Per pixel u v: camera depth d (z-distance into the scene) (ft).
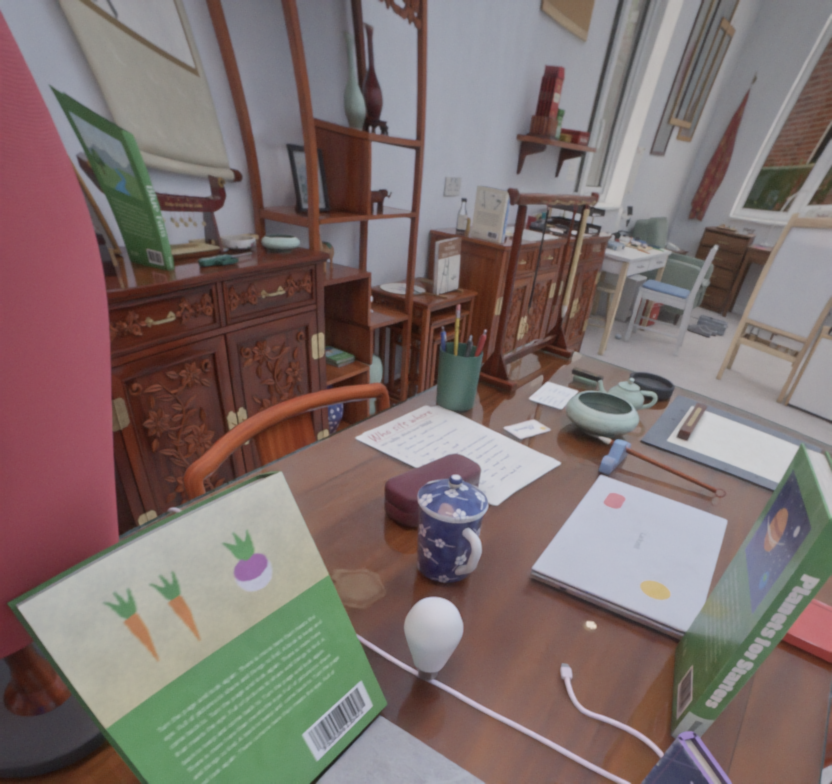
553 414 3.653
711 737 1.834
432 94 7.279
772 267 11.720
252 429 3.066
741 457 3.470
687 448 3.453
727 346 16.155
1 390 0.746
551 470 3.078
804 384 12.269
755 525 1.651
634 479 3.119
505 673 1.924
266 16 5.425
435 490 1.991
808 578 1.250
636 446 3.447
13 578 0.935
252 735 1.309
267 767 1.353
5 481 0.818
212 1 4.969
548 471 3.065
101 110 4.640
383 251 7.969
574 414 3.334
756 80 17.495
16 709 1.455
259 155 5.632
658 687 1.969
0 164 0.704
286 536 1.330
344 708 1.540
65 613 0.960
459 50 7.454
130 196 4.165
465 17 7.400
